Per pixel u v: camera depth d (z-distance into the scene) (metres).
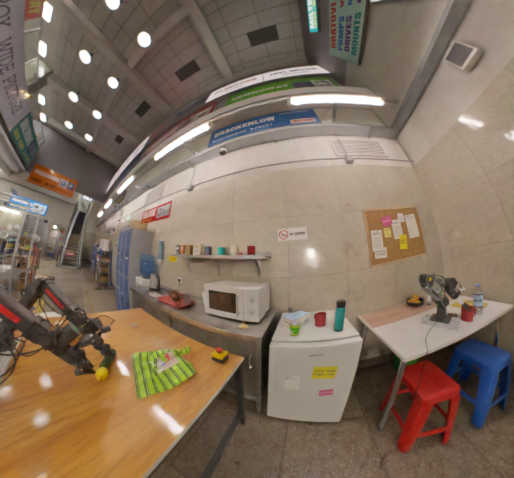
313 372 0.423
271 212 1.425
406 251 0.801
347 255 1.070
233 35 1.661
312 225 1.256
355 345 0.405
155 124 4.944
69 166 3.131
